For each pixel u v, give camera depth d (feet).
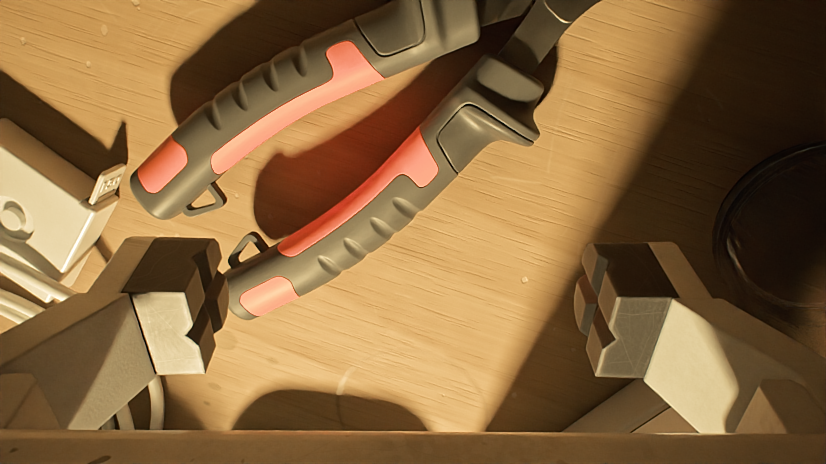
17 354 0.244
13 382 0.231
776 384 0.237
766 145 0.583
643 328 0.301
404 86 0.614
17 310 0.790
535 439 0.187
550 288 0.678
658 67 0.570
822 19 0.534
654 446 0.185
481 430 0.773
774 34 0.544
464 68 0.598
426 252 0.685
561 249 0.658
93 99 0.673
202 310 0.322
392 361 0.752
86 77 0.664
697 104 0.578
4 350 0.246
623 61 0.573
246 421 0.829
